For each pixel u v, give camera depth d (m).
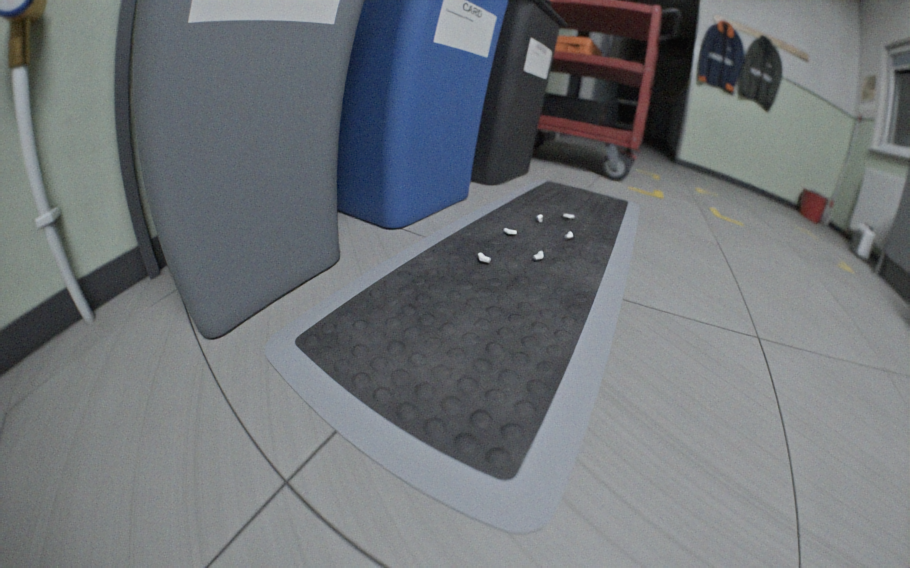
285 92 0.225
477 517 0.159
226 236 0.207
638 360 0.350
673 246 0.711
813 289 0.633
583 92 3.338
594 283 0.483
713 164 2.575
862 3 0.943
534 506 0.174
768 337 0.414
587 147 2.364
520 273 0.476
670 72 7.532
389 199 0.527
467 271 0.456
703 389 0.309
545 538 0.151
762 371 0.337
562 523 0.165
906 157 0.947
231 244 0.217
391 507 0.148
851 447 0.181
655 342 0.384
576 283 0.475
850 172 1.839
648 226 0.812
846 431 0.208
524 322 0.374
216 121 0.151
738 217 1.206
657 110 8.177
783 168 2.287
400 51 0.393
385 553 0.111
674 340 0.392
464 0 0.430
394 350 0.288
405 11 0.354
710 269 0.627
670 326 0.420
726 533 0.139
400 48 0.390
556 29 0.870
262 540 0.068
